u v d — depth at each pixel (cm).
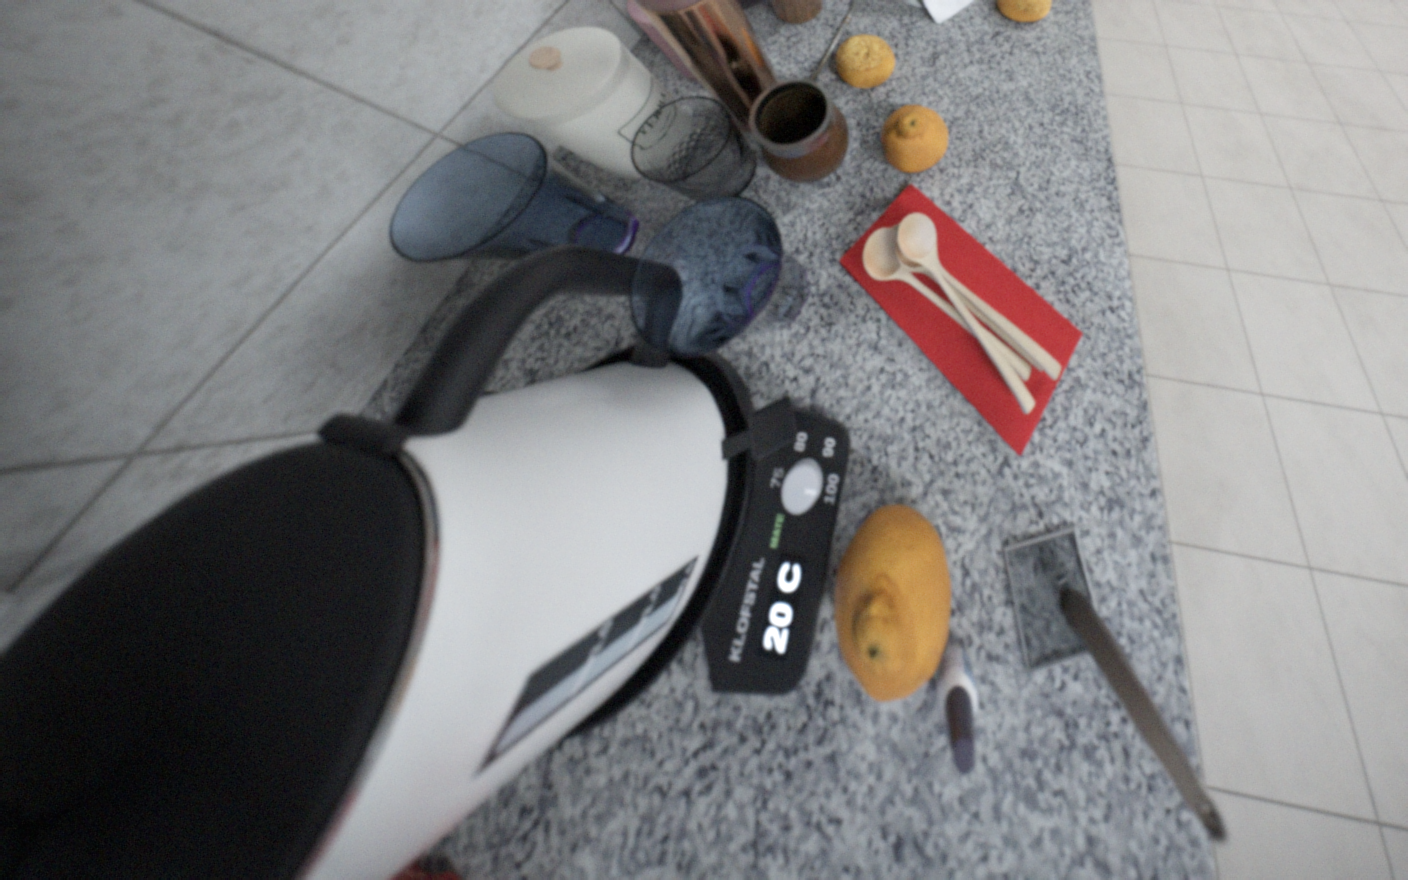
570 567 15.4
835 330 33.2
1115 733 22.1
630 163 38.0
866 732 21.9
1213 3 187.3
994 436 29.5
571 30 34.6
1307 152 142.1
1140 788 21.0
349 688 10.1
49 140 17.8
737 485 26.5
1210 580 82.4
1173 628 24.3
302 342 26.2
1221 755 70.1
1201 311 111.9
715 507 24.0
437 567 12.0
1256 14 183.5
